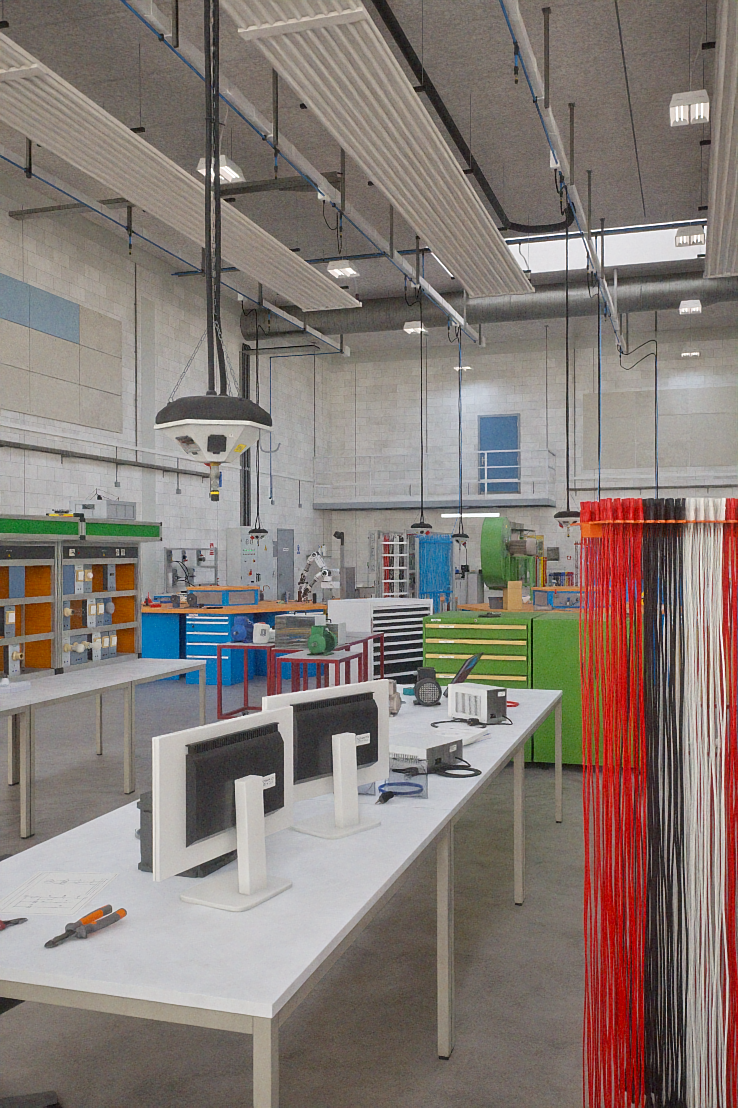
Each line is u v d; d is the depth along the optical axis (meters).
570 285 18.919
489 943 3.993
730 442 23.209
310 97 9.423
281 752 2.496
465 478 25.107
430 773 3.610
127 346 16.702
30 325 14.200
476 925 4.186
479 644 7.249
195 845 2.256
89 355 15.585
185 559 17.857
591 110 11.863
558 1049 3.145
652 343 23.757
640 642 1.905
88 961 1.973
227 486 20.272
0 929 2.134
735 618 1.920
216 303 3.030
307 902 2.297
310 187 12.686
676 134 12.562
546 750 7.104
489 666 7.227
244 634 8.897
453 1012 3.138
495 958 3.846
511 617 7.287
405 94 9.309
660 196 14.745
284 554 23.079
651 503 1.902
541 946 3.962
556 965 3.780
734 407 23.183
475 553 25.032
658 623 2.070
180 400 2.945
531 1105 2.830
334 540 26.147
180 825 2.212
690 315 22.189
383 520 25.748
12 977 1.942
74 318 15.212
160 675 6.870
